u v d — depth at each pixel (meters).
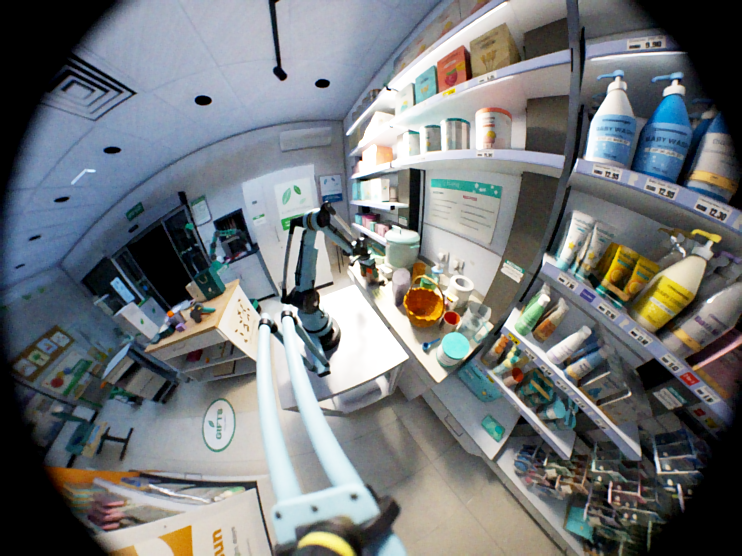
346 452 0.548
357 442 0.629
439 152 0.365
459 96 0.169
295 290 0.386
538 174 0.179
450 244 0.790
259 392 0.074
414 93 0.269
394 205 0.812
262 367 0.100
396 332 0.590
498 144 0.194
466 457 0.400
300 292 0.377
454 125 0.265
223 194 1.070
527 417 0.209
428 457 0.480
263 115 0.617
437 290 0.787
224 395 0.653
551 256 0.240
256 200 1.101
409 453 0.533
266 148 1.079
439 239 0.858
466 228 0.639
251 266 1.634
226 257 1.453
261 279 1.824
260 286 1.863
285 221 1.445
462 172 0.508
